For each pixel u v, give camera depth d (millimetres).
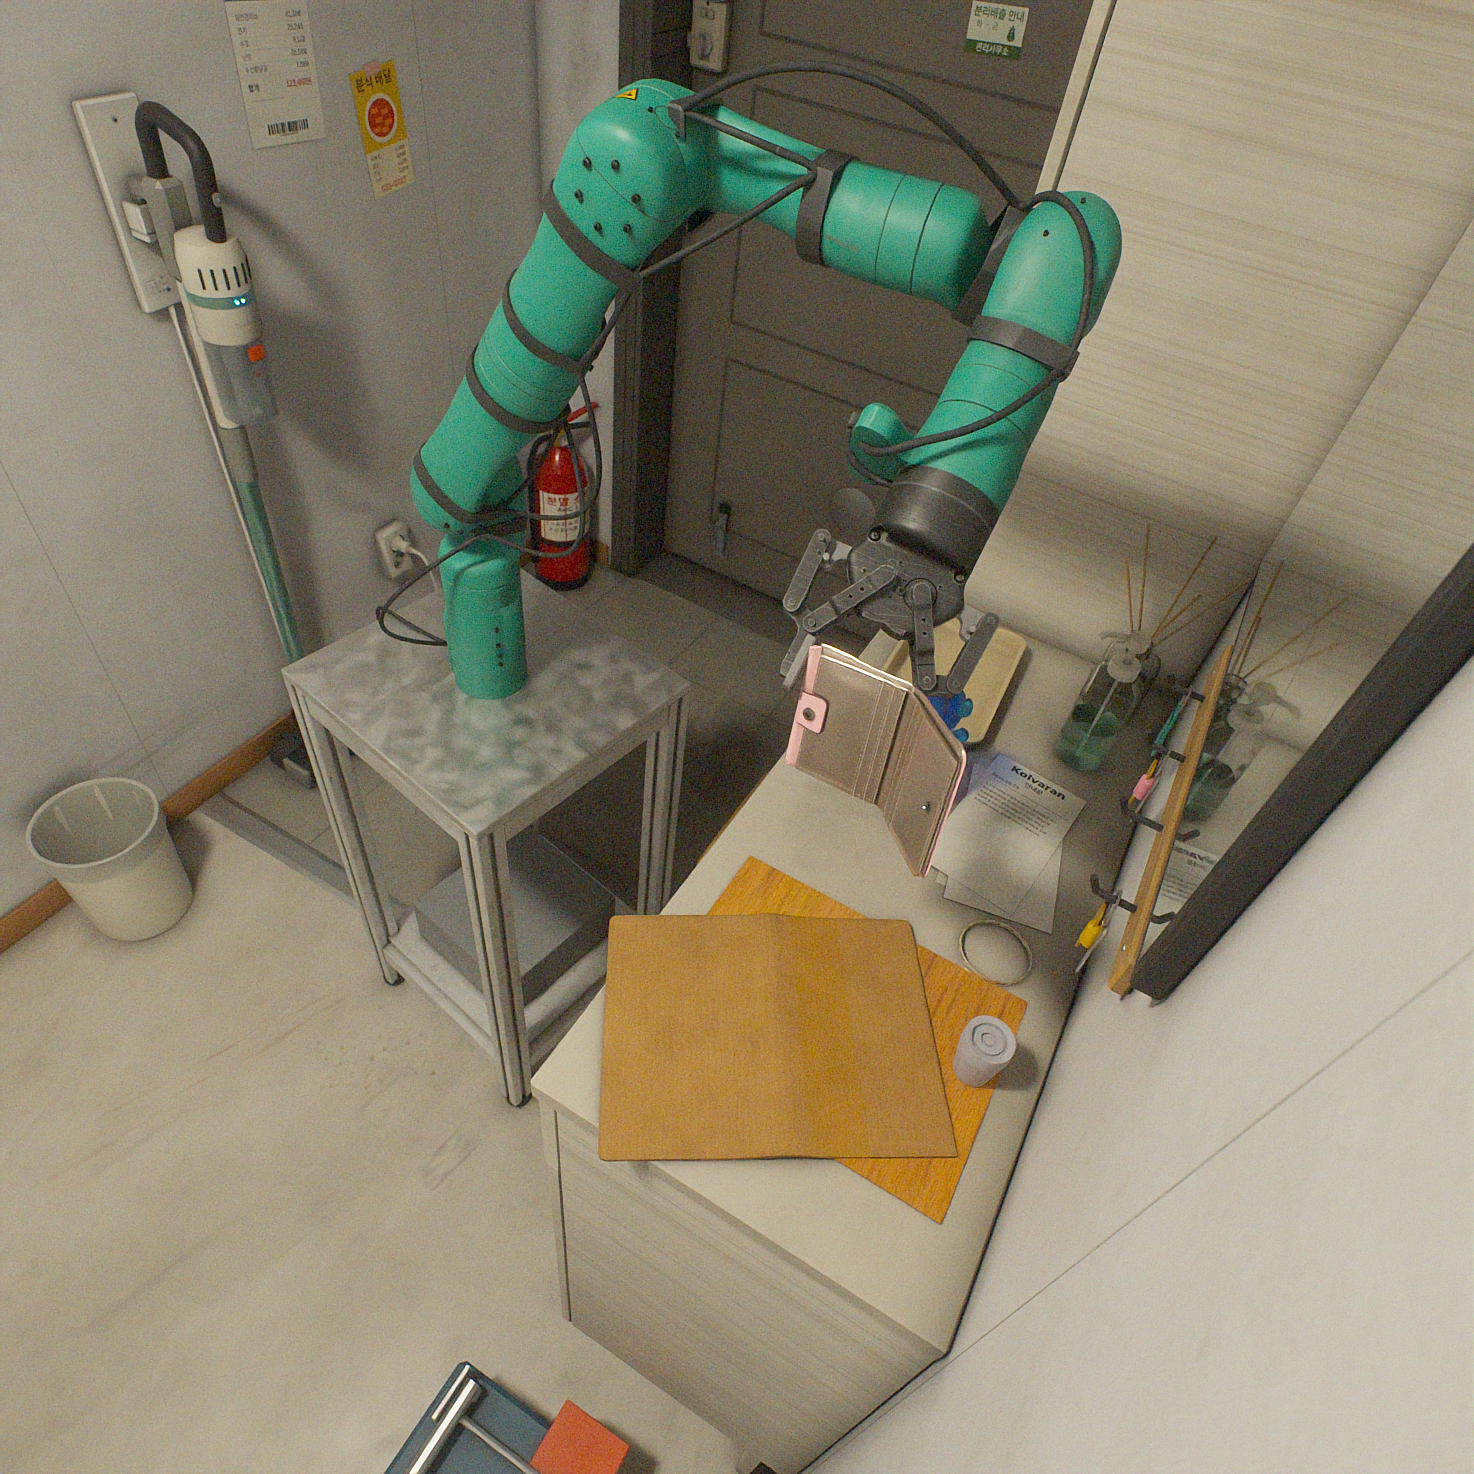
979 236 641
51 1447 1256
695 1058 762
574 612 1345
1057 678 1149
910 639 638
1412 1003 276
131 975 1710
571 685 1245
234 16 1378
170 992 1697
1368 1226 244
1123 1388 343
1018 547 1136
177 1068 1608
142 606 1664
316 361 1761
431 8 1652
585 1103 733
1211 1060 421
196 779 1940
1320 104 768
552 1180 901
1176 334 918
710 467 2494
